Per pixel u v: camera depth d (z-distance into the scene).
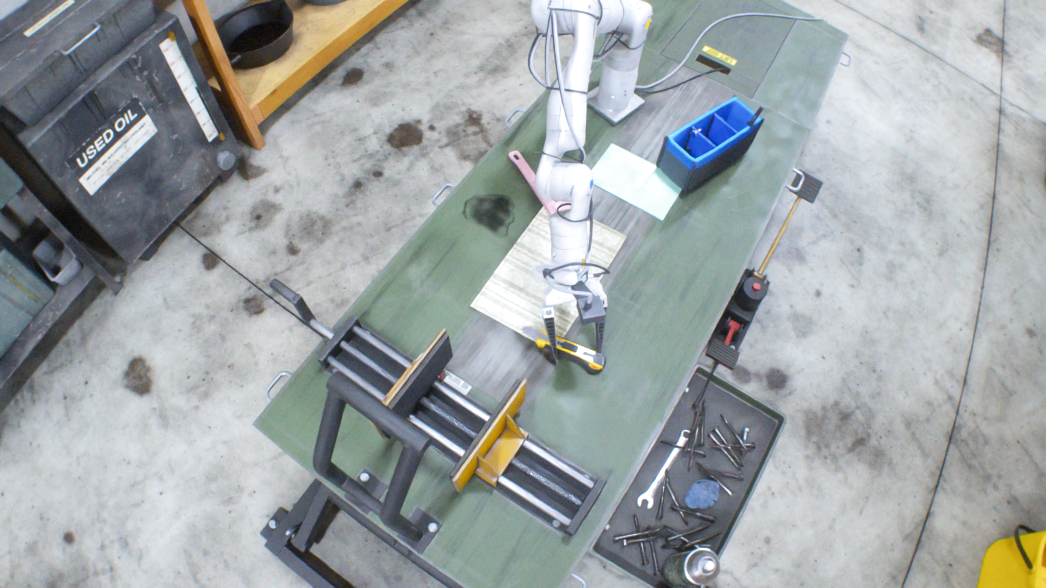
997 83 2.647
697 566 0.934
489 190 1.471
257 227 2.064
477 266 1.369
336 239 2.044
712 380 1.290
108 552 1.501
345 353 1.256
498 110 2.342
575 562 1.069
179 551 1.525
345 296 1.940
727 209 1.461
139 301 1.913
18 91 1.233
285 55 2.196
